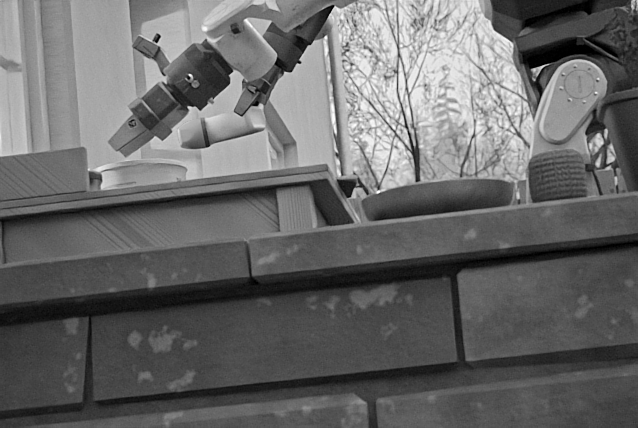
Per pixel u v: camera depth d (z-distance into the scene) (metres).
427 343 2.101
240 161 6.218
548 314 2.091
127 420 2.133
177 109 2.592
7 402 2.156
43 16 3.773
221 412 2.119
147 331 2.150
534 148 2.579
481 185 2.137
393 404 2.103
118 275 2.133
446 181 2.123
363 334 2.116
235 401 2.132
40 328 2.167
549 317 2.091
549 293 2.093
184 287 2.124
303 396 2.124
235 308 2.143
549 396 2.073
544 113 2.580
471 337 2.098
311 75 9.510
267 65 2.615
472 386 2.100
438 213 2.142
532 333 2.091
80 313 2.169
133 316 2.156
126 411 2.146
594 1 2.624
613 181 7.740
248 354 2.129
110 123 4.044
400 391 2.111
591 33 2.610
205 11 5.780
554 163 2.123
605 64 2.612
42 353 2.161
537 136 2.582
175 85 2.590
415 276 2.130
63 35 3.760
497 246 2.084
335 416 2.099
